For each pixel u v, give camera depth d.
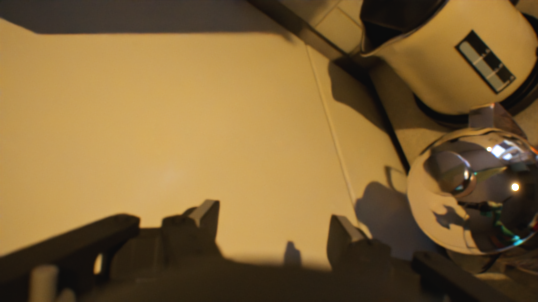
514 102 0.400
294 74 0.452
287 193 0.295
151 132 0.230
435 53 0.345
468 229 0.217
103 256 0.104
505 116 0.296
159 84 0.262
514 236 0.204
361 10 0.388
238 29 0.412
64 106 0.197
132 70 0.251
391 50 0.358
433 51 0.343
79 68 0.219
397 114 0.558
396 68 0.394
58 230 0.159
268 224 0.258
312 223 0.296
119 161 0.201
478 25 0.327
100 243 0.089
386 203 0.422
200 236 0.087
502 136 0.224
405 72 0.392
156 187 0.209
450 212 0.224
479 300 0.079
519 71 0.375
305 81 0.464
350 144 0.448
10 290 0.064
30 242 0.149
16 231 0.148
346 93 0.554
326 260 0.281
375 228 0.367
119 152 0.205
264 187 0.279
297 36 0.582
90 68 0.225
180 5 0.350
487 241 0.212
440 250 0.456
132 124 0.223
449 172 0.212
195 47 0.325
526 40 0.367
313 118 0.416
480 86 0.380
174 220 0.111
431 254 0.104
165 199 0.208
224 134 0.282
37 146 0.174
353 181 0.394
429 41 0.333
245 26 0.431
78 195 0.174
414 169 0.263
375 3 0.367
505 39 0.348
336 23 0.560
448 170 0.213
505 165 0.209
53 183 0.169
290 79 0.434
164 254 0.092
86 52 0.231
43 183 0.166
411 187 0.260
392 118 0.563
